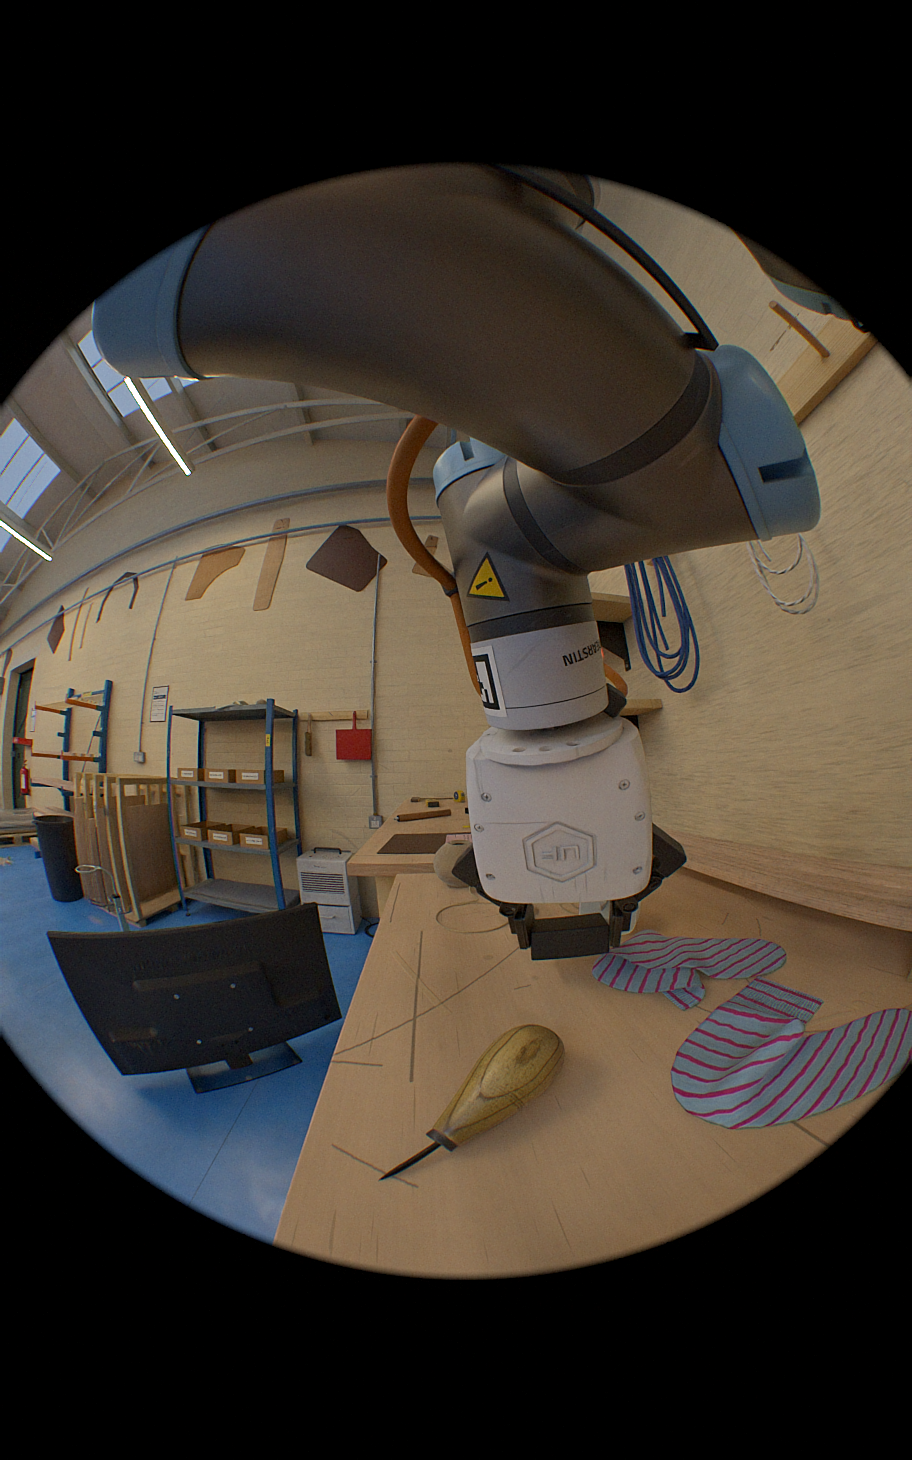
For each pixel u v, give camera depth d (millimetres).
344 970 1279
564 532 93
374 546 2363
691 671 541
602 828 144
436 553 2398
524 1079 83
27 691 1962
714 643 469
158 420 862
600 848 147
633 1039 115
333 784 2083
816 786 261
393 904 377
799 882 173
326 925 1668
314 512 2373
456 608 170
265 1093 389
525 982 203
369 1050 124
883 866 102
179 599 2144
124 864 1115
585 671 131
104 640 1989
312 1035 755
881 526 97
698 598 493
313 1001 780
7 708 1551
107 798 1160
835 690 231
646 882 148
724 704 457
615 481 57
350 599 2279
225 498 2334
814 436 128
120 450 1747
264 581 2231
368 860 645
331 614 2250
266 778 1647
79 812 1059
